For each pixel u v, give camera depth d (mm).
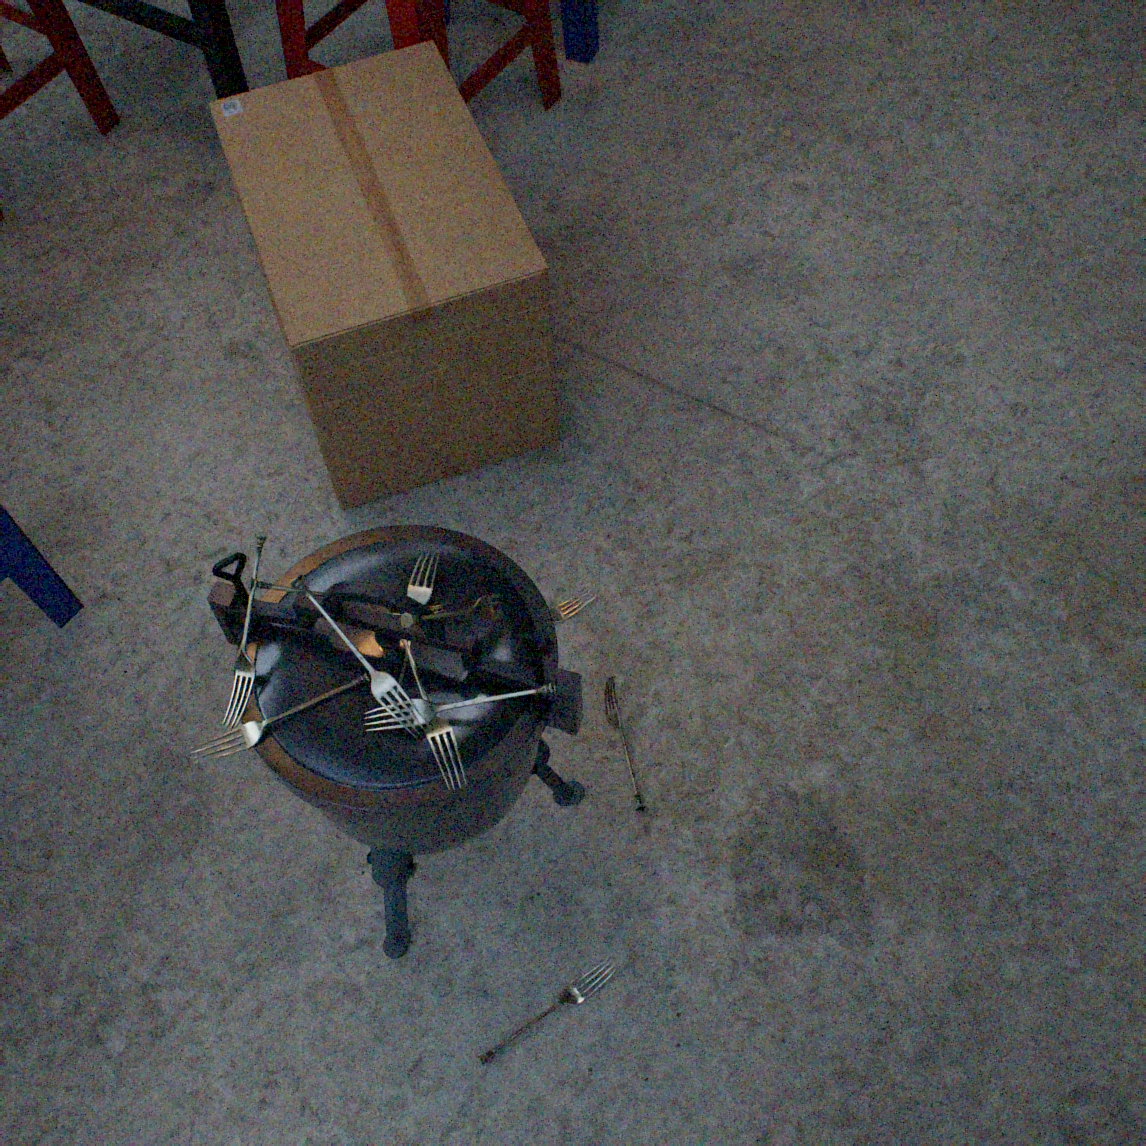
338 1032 1375
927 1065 1312
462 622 1173
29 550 1557
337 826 1250
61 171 2118
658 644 1583
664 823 1465
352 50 2220
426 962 1405
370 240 1537
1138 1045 1306
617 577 1637
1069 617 1558
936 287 1842
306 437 1792
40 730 1589
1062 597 1573
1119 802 1436
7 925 1464
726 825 1458
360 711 1135
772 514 1667
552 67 2058
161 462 1790
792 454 1713
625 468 1723
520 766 1207
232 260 1981
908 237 1896
